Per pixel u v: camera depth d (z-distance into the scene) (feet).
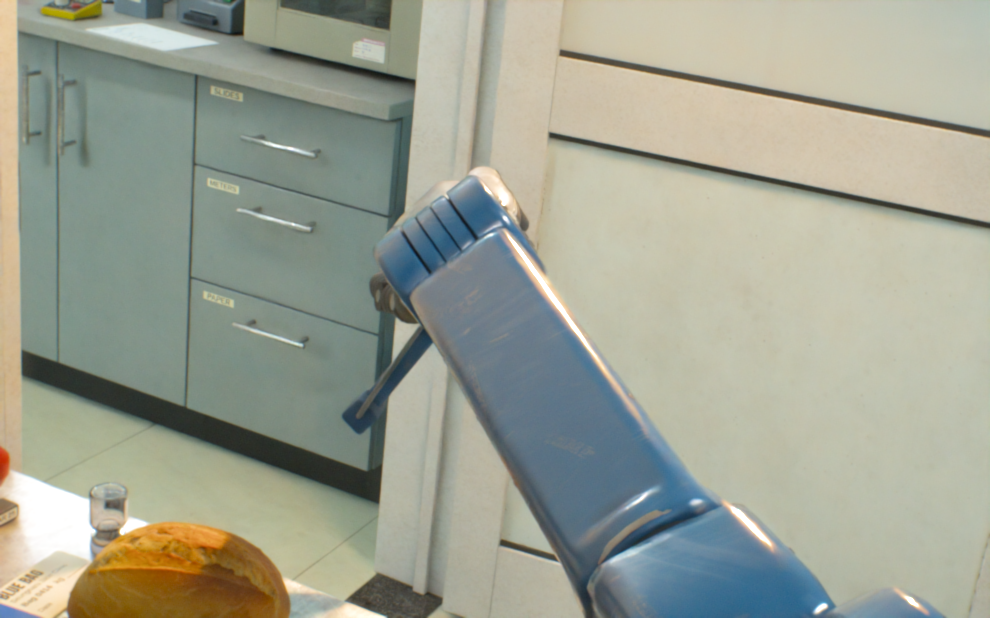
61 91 8.940
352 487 9.218
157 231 9.088
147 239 9.143
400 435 8.031
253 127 8.540
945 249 6.559
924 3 8.547
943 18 8.523
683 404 7.228
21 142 9.391
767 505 7.239
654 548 1.829
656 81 6.733
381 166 8.220
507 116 7.032
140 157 8.984
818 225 6.723
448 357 2.349
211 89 8.597
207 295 9.049
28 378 10.239
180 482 9.100
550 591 7.774
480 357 2.295
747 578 1.727
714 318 7.035
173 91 8.729
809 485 7.130
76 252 9.443
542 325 2.277
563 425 2.100
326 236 8.523
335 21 8.495
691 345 7.118
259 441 9.457
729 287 6.961
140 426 9.757
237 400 9.180
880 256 6.669
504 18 7.053
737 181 6.790
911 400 6.825
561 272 7.236
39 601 3.270
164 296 9.211
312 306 8.711
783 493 7.190
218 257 8.928
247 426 9.203
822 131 6.543
